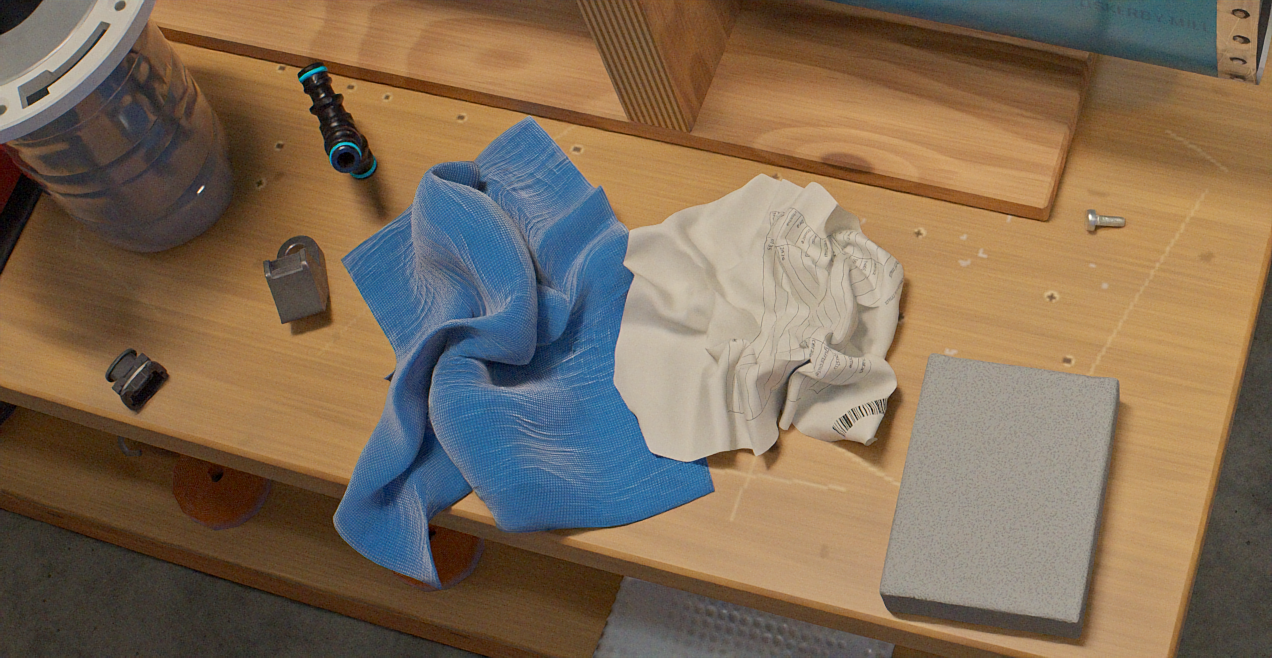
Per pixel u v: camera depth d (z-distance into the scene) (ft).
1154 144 3.462
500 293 3.113
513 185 3.352
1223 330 3.301
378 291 3.297
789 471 3.173
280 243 3.347
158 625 5.884
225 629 5.888
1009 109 3.421
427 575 3.078
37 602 5.902
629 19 3.080
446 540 5.208
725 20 3.438
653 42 3.130
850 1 3.273
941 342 3.282
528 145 3.436
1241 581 6.044
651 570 3.126
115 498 5.319
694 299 3.240
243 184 3.400
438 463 3.135
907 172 3.360
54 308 3.280
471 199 3.155
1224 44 3.074
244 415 3.196
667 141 3.441
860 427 3.108
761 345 3.260
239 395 3.212
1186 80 3.523
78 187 3.040
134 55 2.950
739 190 3.359
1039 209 3.348
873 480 3.169
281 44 3.469
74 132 2.913
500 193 3.317
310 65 3.260
